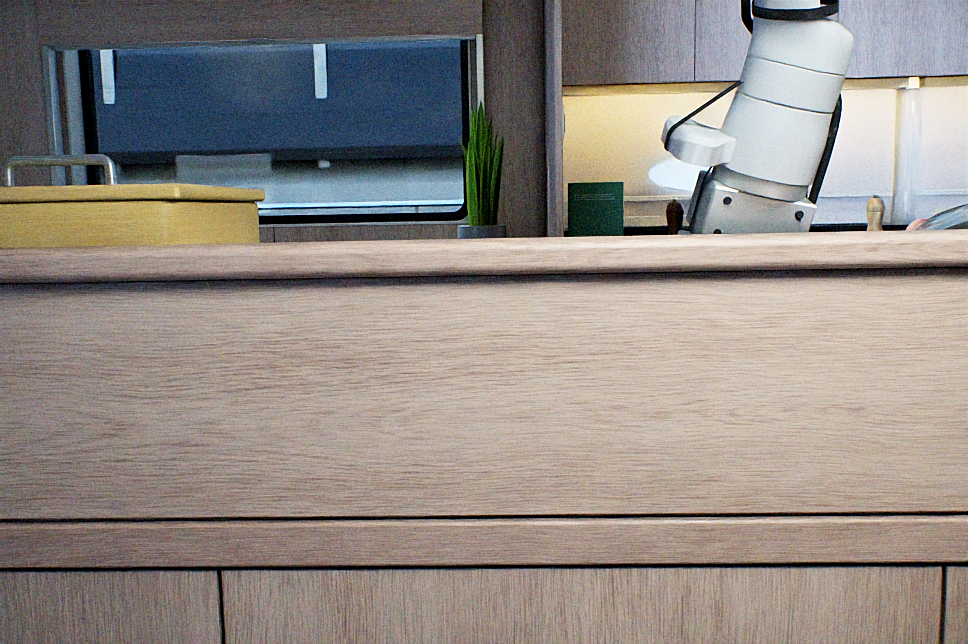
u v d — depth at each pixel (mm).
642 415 600
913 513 609
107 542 620
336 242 612
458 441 607
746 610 615
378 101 4936
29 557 623
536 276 591
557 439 604
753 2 635
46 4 2733
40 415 614
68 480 619
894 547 602
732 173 641
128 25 2733
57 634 634
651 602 616
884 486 601
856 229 2751
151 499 619
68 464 618
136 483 618
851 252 570
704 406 598
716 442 601
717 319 590
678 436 601
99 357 608
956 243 567
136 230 661
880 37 2493
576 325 594
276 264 583
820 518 603
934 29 2486
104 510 621
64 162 838
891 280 583
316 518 623
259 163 5161
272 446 611
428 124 4924
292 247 585
